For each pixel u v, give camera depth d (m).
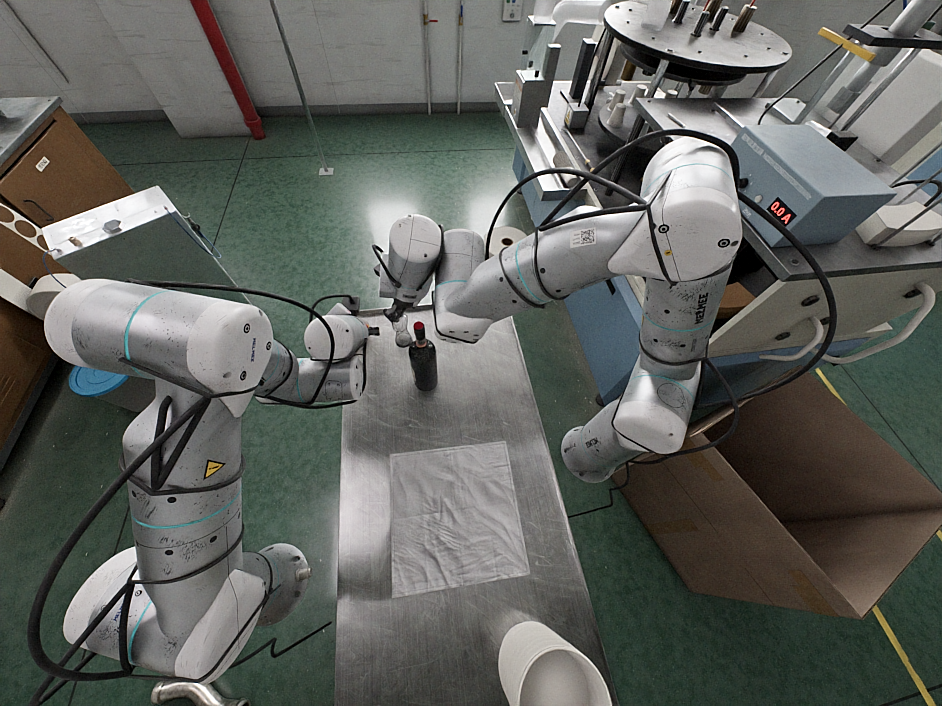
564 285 0.459
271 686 1.272
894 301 1.123
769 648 1.411
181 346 0.321
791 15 3.374
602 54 1.802
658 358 0.575
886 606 1.508
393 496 0.880
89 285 0.335
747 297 1.291
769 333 1.182
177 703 1.232
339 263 2.428
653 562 1.558
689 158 0.374
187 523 0.361
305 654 1.327
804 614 1.479
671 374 0.613
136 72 2.965
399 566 0.800
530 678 0.544
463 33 3.117
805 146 0.913
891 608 1.505
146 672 1.270
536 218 2.422
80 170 2.031
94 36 2.726
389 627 0.741
